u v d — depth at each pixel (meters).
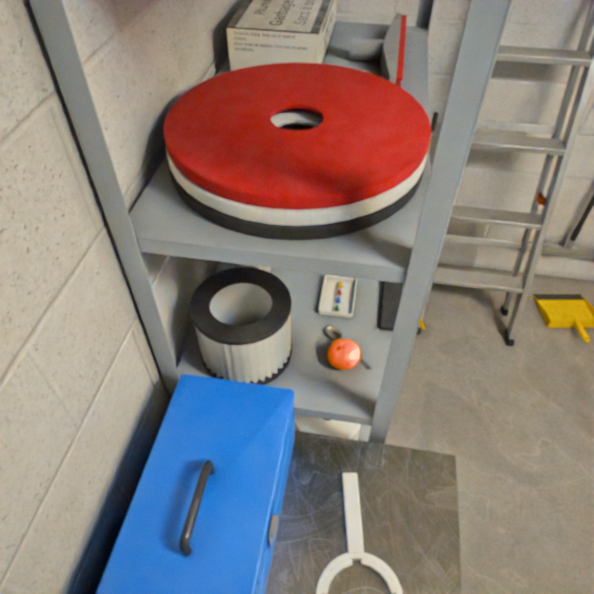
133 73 0.756
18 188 0.539
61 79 0.562
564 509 1.822
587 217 2.333
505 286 2.172
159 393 1.034
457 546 0.899
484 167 2.234
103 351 0.773
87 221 0.682
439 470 0.992
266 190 0.684
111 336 0.793
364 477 0.982
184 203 0.787
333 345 1.070
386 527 0.919
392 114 0.826
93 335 0.737
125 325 0.837
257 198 0.687
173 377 1.005
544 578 1.670
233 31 1.022
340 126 0.800
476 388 2.164
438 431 2.027
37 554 0.664
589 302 2.500
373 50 1.108
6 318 0.546
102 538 0.854
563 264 2.557
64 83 0.566
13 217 0.537
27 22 0.520
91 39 0.637
